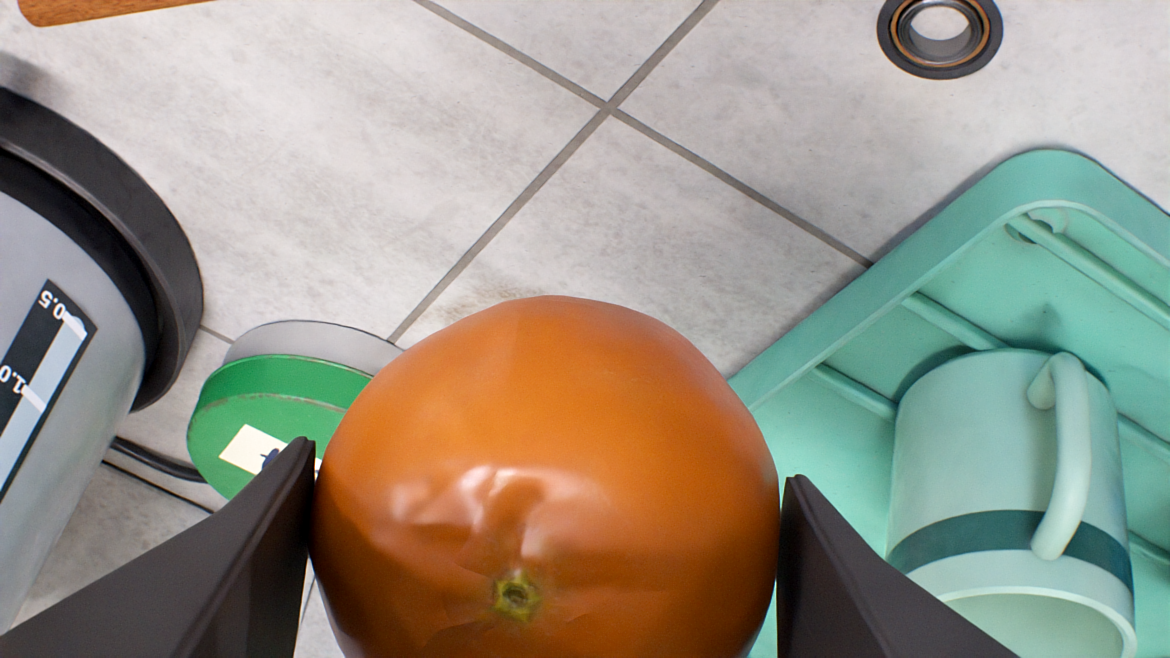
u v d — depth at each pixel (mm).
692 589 167
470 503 167
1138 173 396
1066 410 385
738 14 379
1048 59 370
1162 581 553
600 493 164
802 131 408
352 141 444
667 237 454
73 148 452
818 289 462
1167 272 414
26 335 433
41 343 438
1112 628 422
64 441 450
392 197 461
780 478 538
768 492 180
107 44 426
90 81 440
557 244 466
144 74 434
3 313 429
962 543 403
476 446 167
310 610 660
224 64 425
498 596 167
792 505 187
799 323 467
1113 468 427
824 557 168
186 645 132
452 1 392
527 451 165
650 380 172
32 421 433
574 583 166
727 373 505
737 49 389
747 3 375
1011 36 367
